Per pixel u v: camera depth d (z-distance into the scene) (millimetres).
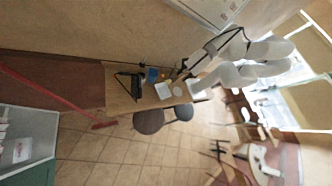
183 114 860
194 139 1622
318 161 1262
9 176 436
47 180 620
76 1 183
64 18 204
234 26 269
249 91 2112
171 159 1281
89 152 889
